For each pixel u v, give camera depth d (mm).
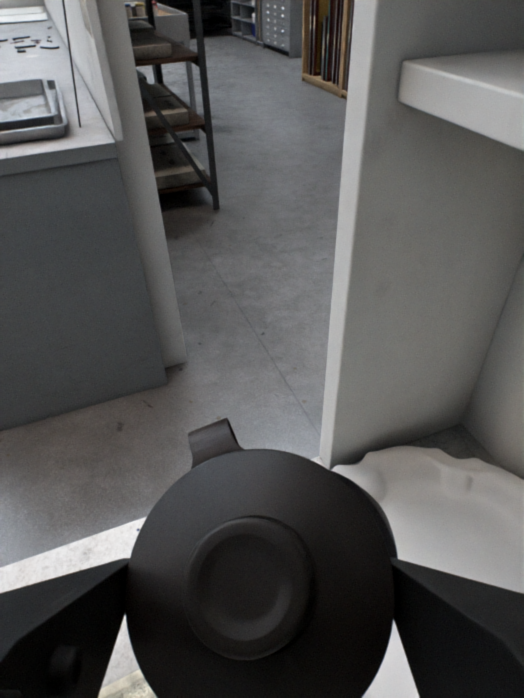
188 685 87
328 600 89
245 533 81
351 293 373
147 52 2464
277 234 2760
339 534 95
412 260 376
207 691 86
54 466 1567
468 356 488
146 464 1563
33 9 4109
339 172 3465
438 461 500
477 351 489
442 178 338
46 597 73
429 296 410
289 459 104
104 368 1688
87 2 1057
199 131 4326
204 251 2633
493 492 479
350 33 4653
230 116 4672
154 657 90
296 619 75
